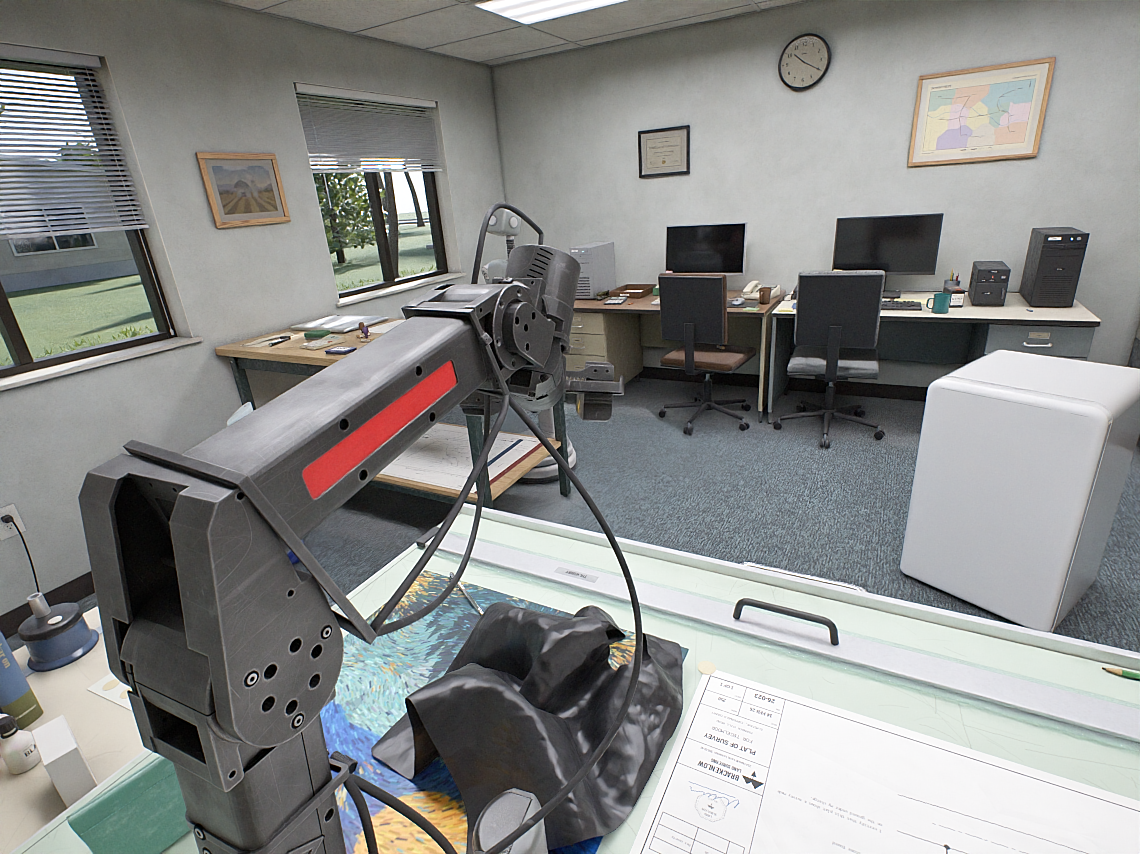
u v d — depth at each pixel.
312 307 3.407
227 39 2.826
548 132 4.538
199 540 0.214
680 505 2.922
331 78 3.348
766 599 0.823
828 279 3.096
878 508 2.762
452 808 0.571
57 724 0.733
